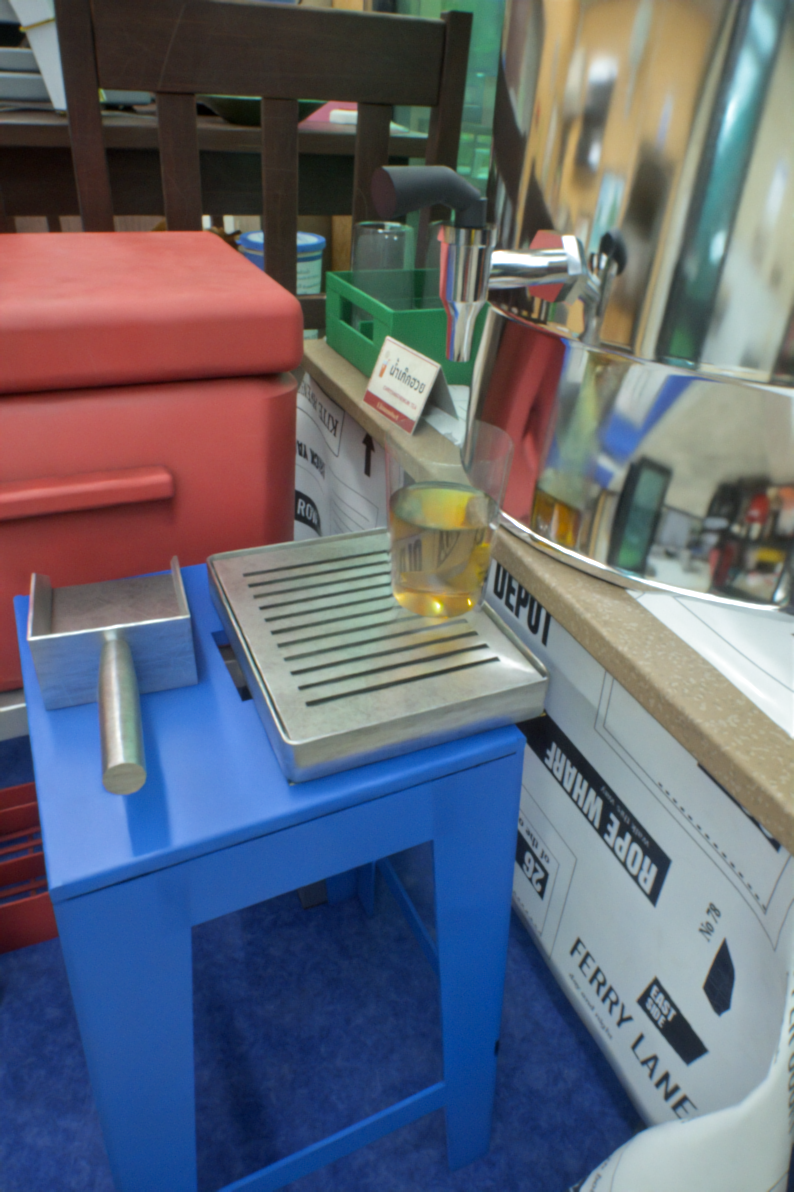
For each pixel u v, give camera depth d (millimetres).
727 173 352
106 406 549
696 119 350
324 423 860
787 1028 332
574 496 469
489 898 516
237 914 905
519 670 461
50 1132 706
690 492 426
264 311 558
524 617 566
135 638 444
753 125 339
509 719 455
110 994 401
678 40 342
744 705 386
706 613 442
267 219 867
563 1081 770
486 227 382
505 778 464
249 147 1071
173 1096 465
